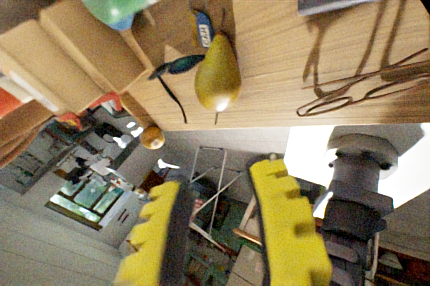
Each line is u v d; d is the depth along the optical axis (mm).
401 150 438
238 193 3246
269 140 1694
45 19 282
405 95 199
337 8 164
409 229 1665
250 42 240
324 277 54
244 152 2078
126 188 5458
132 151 2796
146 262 70
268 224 65
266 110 319
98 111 3658
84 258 3278
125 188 5436
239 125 389
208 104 265
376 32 172
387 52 179
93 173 3797
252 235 1335
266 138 1694
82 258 3229
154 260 70
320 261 51
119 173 2633
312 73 231
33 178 3935
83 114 1562
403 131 402
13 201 3571
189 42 288
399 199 563
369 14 165
